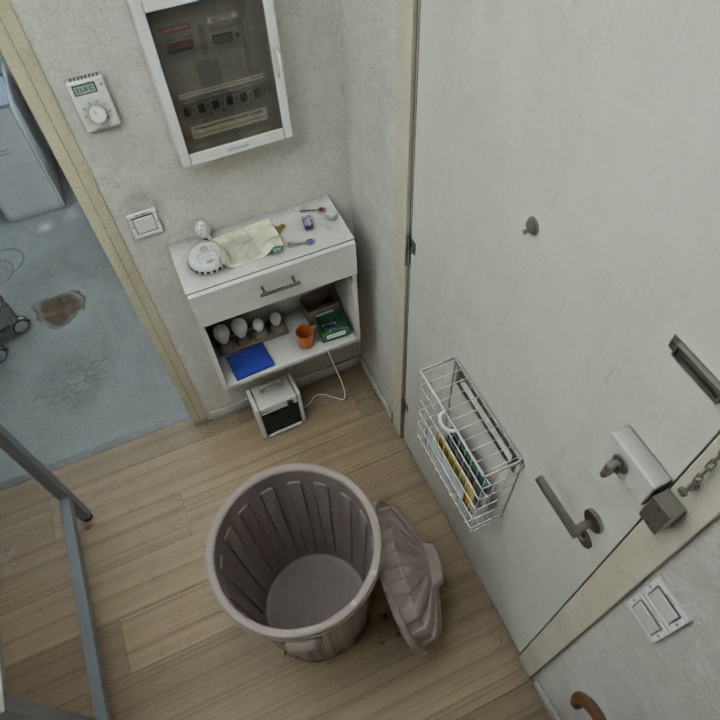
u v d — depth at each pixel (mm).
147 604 2189
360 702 1997
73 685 2049
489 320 1356
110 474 2479
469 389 1658
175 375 2298
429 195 1417
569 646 1610
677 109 696
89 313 2959
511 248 1154
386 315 2108
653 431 949
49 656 2102
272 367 2165
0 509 2407
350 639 1971
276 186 1850
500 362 1380
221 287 1745
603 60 773
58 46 1335
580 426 1151
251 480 1751
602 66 778
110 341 2860
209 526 2345
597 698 1557
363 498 1711
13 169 3121
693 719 1148
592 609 1359
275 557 2127
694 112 676
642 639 1222
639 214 811
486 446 1655
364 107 1602
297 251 1813
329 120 1755
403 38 1228
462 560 2246
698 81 658
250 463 2489
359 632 2066
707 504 870
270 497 1846
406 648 2084
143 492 2431
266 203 1882
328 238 1840
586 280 971
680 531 952
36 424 2620
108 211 1677
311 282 1880
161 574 2248
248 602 1928
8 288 3065
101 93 1421
